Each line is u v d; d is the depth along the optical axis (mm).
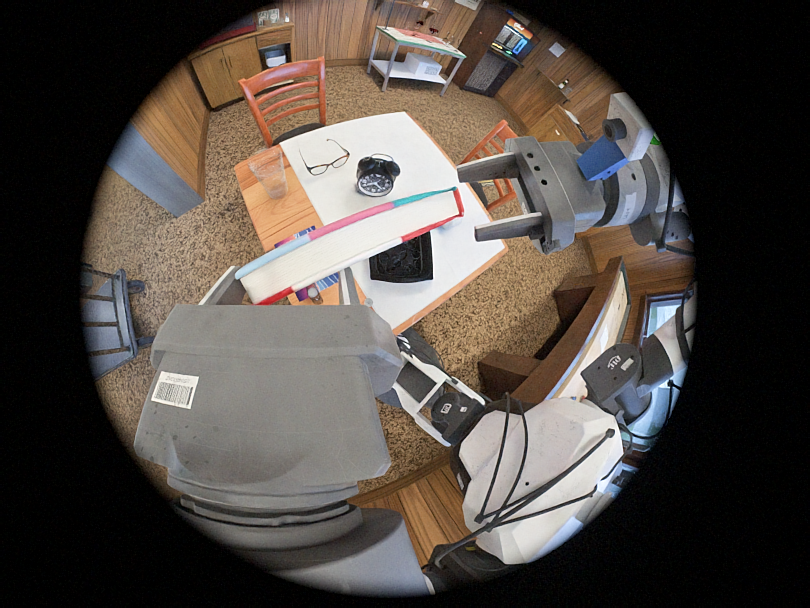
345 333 68
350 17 831
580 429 139
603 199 96
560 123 1412
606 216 103
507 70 1535
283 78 517
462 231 620
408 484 1047
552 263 1853
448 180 639
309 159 521
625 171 67
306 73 548
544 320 1697
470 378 1390
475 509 152
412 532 618
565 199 104
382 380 82
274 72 463
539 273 1751
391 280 485
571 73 921
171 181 671
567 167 104
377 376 78
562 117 1333
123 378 606
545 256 1825
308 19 711
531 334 1619
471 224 635
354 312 77
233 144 1128
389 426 1193
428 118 1671
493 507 138
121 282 551
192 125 775
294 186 501
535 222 125
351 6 681
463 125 1805
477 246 628
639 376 127
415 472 1152
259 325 61
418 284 555
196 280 980
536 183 116
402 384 595
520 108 2033
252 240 1123
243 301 1067
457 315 1421
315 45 1093
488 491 154
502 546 81
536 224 126
